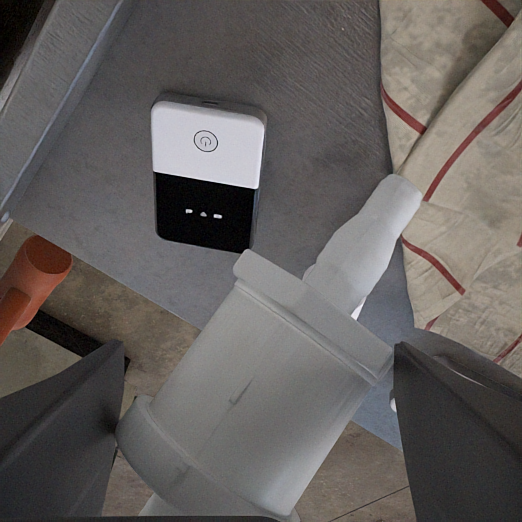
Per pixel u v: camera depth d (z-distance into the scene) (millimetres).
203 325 488
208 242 411
